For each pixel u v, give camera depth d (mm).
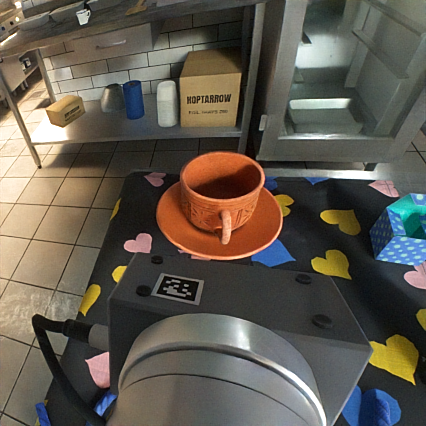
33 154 2124
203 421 58
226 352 75
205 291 106
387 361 185
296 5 827
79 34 1319
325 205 294
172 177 403
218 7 1028
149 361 86
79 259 1495
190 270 122
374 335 200
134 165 1885
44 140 1995
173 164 1770
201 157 308
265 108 1177
